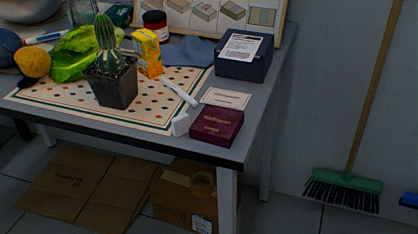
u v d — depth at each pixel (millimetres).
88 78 763
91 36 943
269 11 974
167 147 725
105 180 1673
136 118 786
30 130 1968
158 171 1718
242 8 994
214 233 1419
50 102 835
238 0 993
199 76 901
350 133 1308
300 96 1279
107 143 1816
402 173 1343
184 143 725
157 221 1532
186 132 745
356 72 1156
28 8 1053
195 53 937
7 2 1029
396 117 1209
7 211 1587
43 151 1859
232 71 873
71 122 782
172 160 1733
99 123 777
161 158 1750
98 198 1598
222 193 816
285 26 1090
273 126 1307
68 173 1711
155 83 882
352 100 1223
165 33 1002
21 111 815
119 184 1654
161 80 875
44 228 1519
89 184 1658
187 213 1411
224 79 889
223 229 904
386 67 1115
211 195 1426
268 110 1269
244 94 839
